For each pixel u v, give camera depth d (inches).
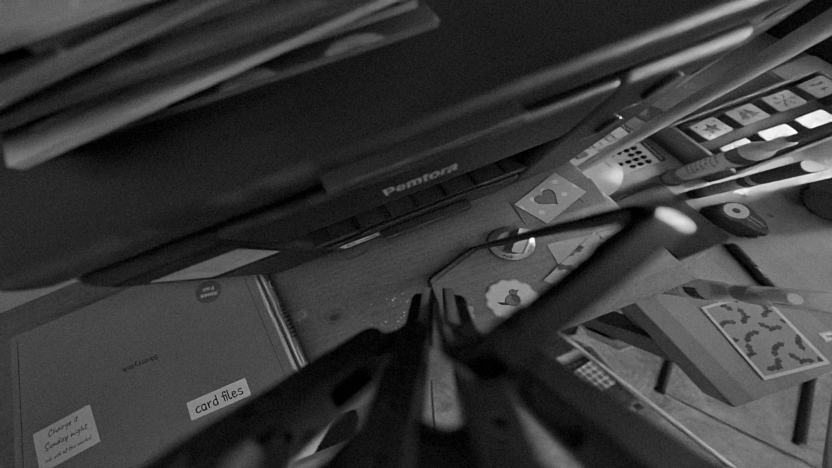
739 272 10.98
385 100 2.69
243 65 2.65
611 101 3.74
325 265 8.24
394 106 2.64
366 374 2.53
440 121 2.66
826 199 10.82
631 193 12.29
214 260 4.00
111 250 2.73
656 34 2.60
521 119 2.73
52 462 6.48
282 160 2.60
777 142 8.67
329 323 7.63
